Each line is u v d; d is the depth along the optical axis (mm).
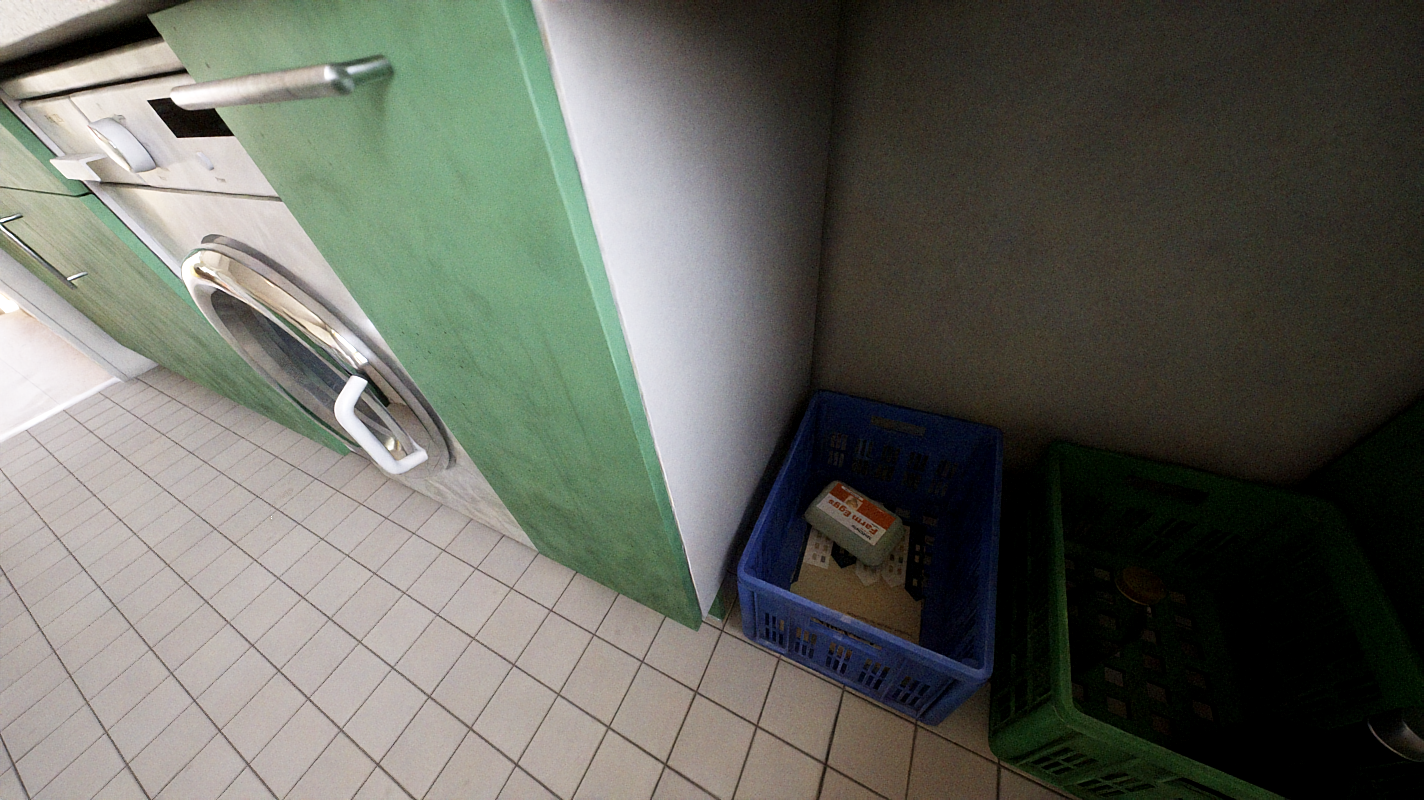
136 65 389
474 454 594
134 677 865
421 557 972
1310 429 641
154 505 1202
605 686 744
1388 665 465
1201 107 492
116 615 971
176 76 373
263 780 715
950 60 558
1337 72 438
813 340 933
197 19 275
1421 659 448
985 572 575
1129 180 556
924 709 609
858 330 869
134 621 954
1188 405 692
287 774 715
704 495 544
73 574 1069
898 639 523
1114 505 709
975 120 585
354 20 222
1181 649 675
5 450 1488
